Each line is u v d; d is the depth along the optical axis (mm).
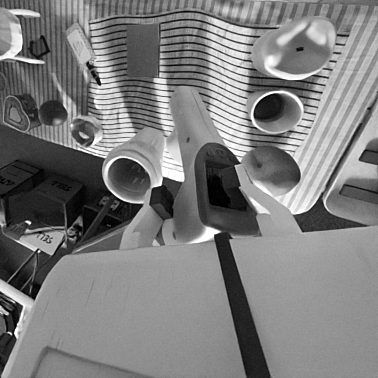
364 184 312
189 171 126
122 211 1577
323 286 51
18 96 432
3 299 1229
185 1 304
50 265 2316
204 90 330
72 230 1877
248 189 94
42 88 451
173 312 65
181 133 164
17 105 429
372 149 296
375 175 304
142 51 333
